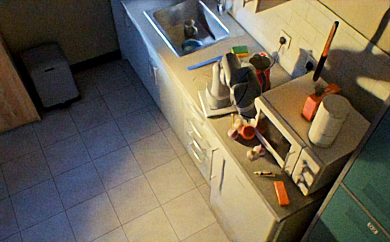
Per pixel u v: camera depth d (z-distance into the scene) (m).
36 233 2.617
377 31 1.652
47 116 3.238
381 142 1.237
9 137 3.099
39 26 3.072
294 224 1.939
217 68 1.934
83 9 3.157
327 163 1.610
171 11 2.744
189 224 2.666
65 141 3.083
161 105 3.026
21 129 3.150
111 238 2.599
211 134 2.239
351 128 1.726
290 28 2.145
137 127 3.182
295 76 2.272
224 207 2.429
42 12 3.004
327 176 1.739
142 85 3.481
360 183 1.409
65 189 2.820
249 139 2.009
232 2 2.592
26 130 3.145
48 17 3.057
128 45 3.235
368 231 1.479
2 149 3.028
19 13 2.923
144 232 2.627
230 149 1.968
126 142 3.086
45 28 3.109
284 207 1.774
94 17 3.259
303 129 1.718
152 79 2.964
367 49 1.726
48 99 3.183
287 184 1.848
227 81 1.609
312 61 2.069
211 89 2.104
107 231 2.628
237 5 2.550
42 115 3.244
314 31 1.982
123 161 2.974
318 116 1.565
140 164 2.960
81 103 3.334
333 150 1.651
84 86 3.459
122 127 3.180
